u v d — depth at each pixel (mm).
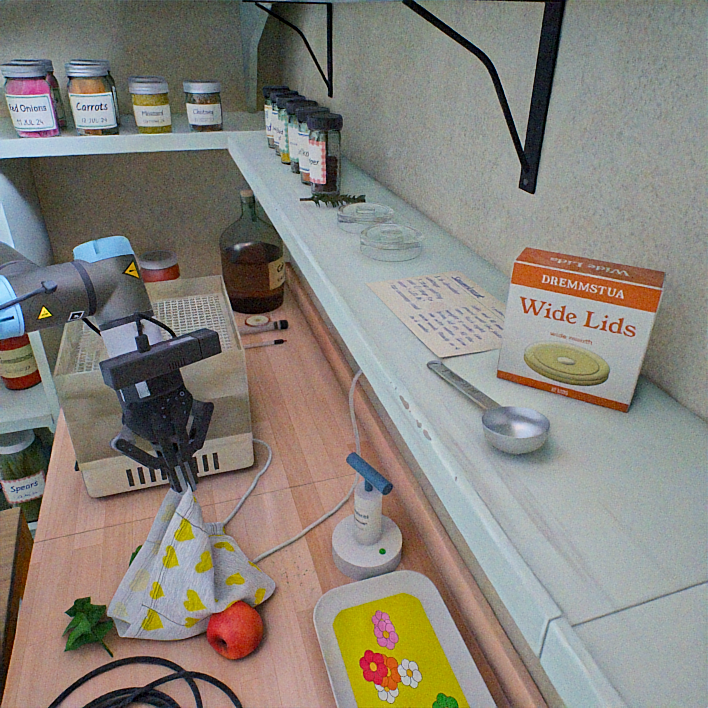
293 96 957
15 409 1374
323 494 987
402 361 441
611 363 378
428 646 751
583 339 380
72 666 721
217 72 1444
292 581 836
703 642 247
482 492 322
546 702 641
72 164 1437
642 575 276
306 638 760
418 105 739
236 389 938
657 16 377
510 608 276
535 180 523
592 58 438
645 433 371
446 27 445
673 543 294
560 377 399
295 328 1500
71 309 621
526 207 546
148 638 740
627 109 412
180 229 1594
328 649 739
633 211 420
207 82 1175
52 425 1386
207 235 1625
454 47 632
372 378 438
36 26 1288
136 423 670
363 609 795
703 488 329
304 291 1554
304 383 1279
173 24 1368
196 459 977
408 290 553
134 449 665
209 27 1394
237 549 809
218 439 973
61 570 843
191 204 1572
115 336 654
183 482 699
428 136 724
